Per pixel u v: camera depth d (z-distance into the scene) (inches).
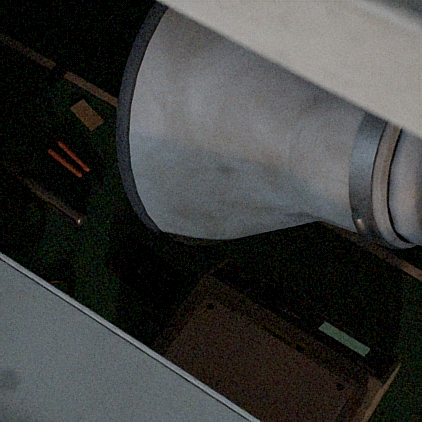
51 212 42.53
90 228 42.11
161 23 20.29
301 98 19.63
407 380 38.58
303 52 6.18
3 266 18.99
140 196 21.25
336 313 39.96
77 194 42.90
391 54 5.69
